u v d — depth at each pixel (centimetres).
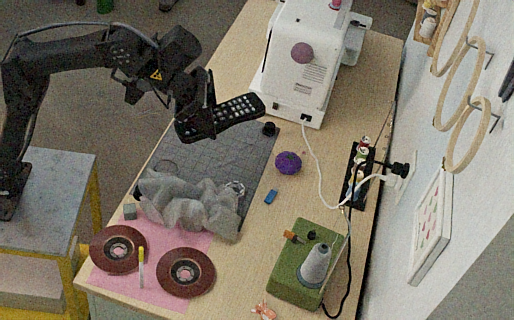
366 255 124.9
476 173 70.3
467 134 80.3
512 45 71.4
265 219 127.6
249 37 177.8
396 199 117.3
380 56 182.3
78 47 97.8
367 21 176.1
